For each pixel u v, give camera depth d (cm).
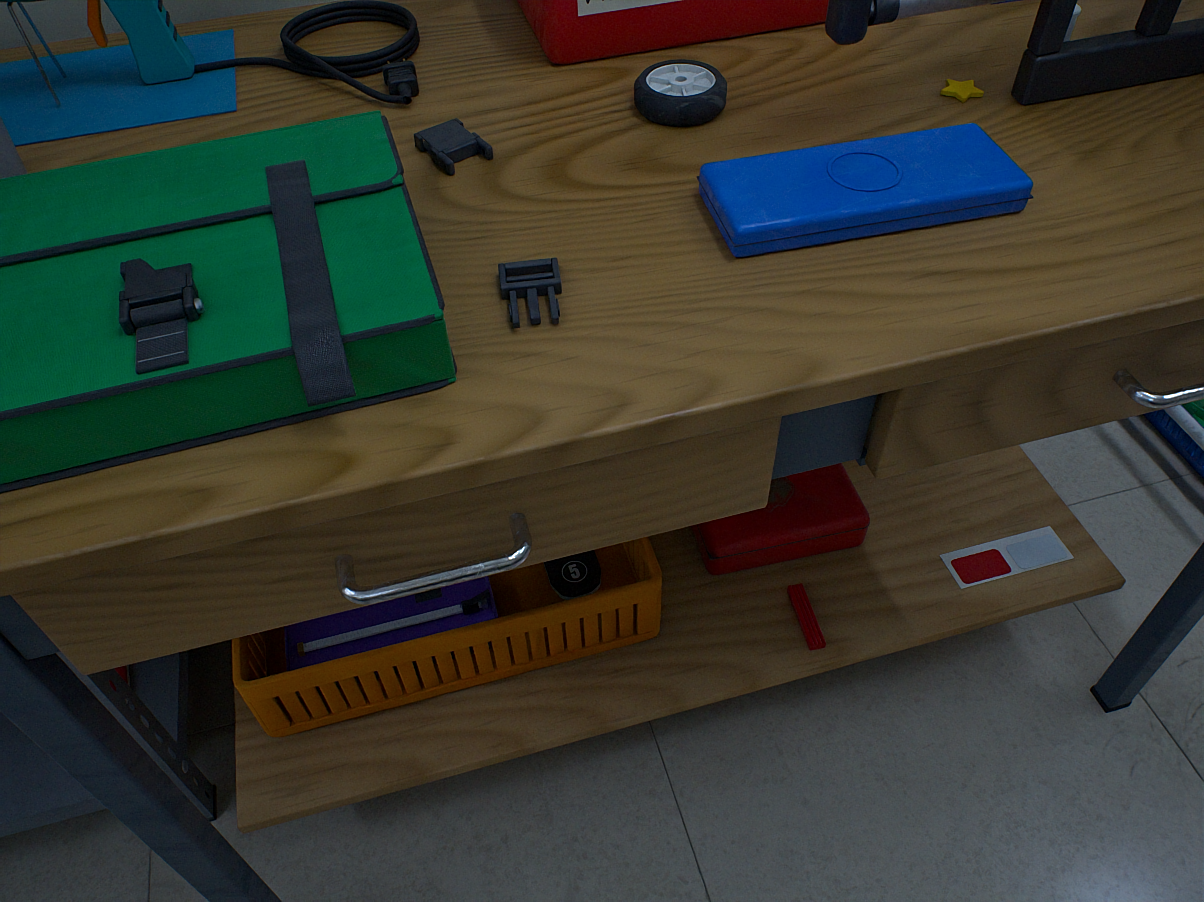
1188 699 116.5
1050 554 112.3
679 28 76.9
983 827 106.9
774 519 109.8
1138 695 117.1
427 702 102.2
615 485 54.7
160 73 75.9
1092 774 110.6
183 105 74.0
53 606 49.1
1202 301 55.4
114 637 52.2
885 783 110.7
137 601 50.6
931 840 106.2
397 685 98.4
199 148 59.3
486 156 67.2
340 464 48.3
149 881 106.0
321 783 96.5
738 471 57.0
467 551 55.4
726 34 78.4
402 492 48.3
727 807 109.4
